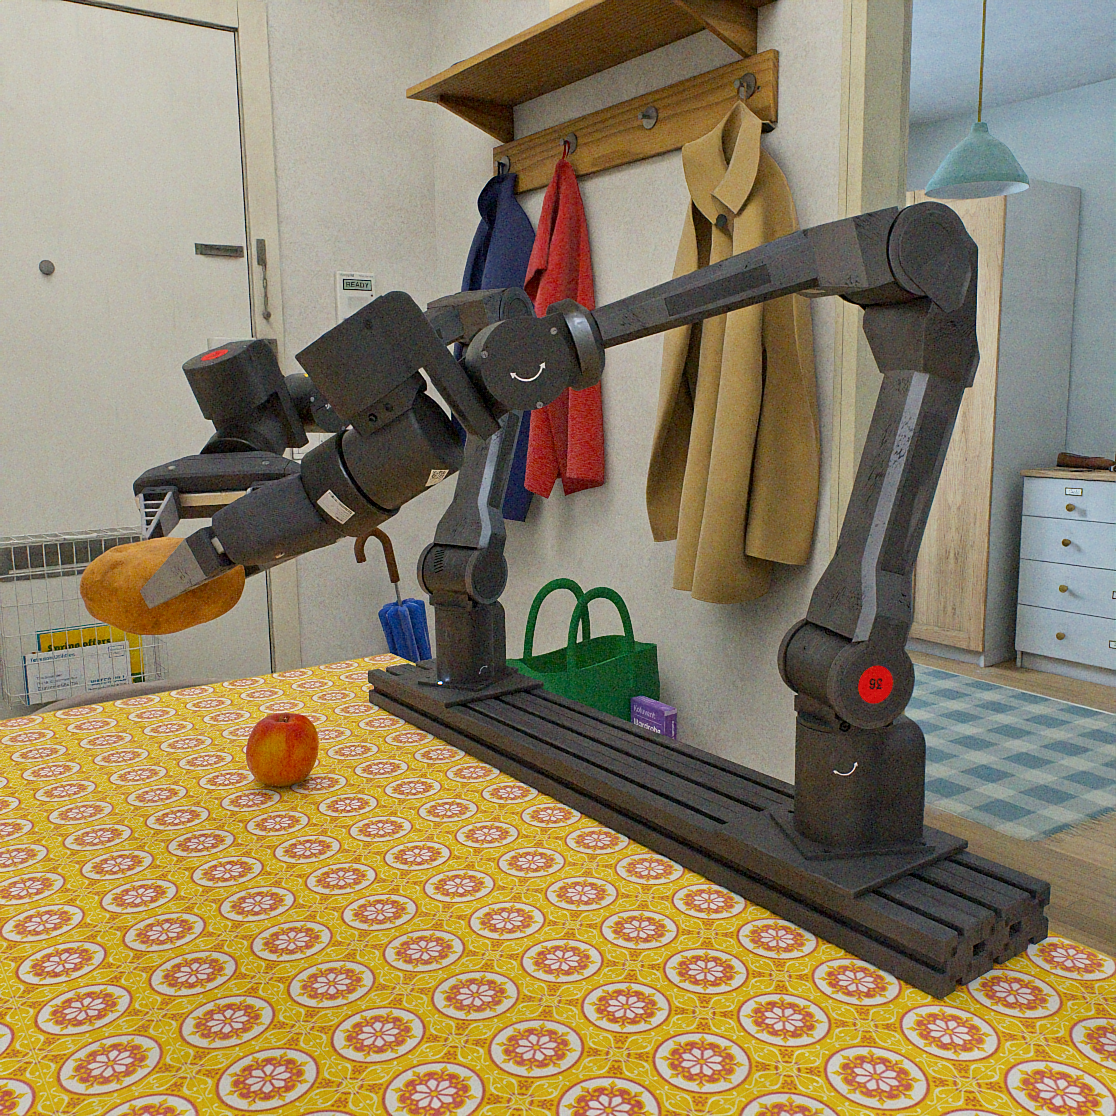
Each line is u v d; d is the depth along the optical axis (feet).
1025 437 14.971
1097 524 13.819
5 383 7.429
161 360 8.032
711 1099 1.803
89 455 7.810
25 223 7.385
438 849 2.802
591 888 2.571
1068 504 14.004
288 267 8.528
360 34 8.653
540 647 8.612
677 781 2.904
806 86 5.871
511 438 3.860
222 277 8.228
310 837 2.889
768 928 2.369
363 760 3.488
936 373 2.297
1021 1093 1.807
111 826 2.982
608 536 7.733
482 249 8.096
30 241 7.416
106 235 7.701
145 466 8.055
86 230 7.619
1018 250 14.324
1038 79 14.598
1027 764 11.141
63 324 7.603
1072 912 8.052
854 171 5.634
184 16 7.797
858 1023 2.012
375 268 8.974
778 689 6.517
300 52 8.380
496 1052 1.939
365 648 9.344
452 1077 1.870
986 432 14.557
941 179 10.680
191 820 3.016
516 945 2.312
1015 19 12.177
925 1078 1.850
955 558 15.184
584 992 2.128
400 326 1.998
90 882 2.640
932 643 15.767
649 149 6.857
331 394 1.998
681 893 2.539
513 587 8.848
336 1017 2.055
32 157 7.362
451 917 2.439
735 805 2.731
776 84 6.007
